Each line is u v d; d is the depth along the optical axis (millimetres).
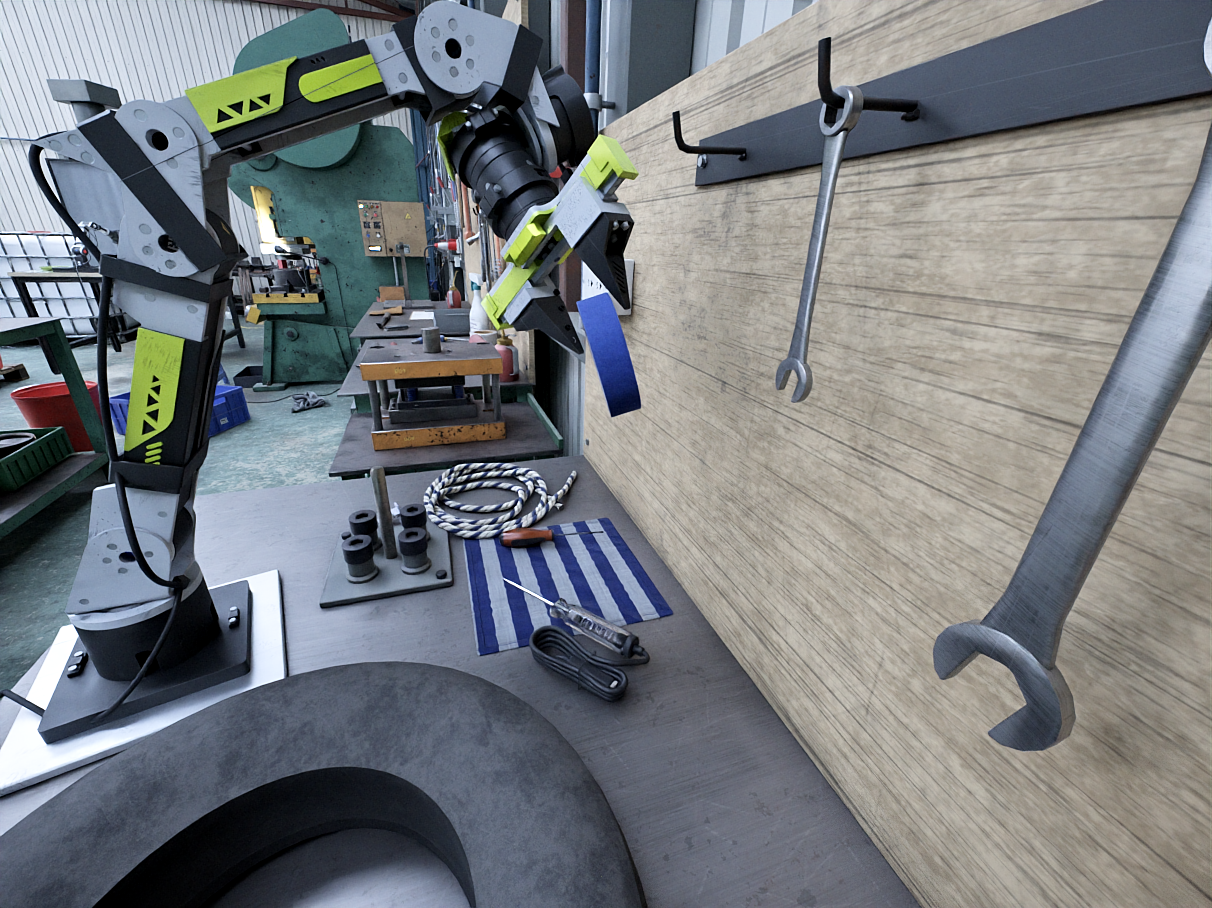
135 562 410
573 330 431
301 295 3935
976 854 278
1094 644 217
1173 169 180
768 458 421
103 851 264
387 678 364
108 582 408
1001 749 259
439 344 1126
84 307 5441
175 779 296
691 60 686
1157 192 184
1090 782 223
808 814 369
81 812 275
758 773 397
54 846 260
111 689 426
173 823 281
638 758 406
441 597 581
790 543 405
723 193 445
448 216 3509
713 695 464
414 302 3041
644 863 337
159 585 424
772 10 528
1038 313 224
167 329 361
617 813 366
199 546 664
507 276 438
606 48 958
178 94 7640
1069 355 215
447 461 1056
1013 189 229
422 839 330
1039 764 243
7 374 4210
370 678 363
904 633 309
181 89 7629
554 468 917
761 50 380
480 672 482
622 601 581
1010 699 253
